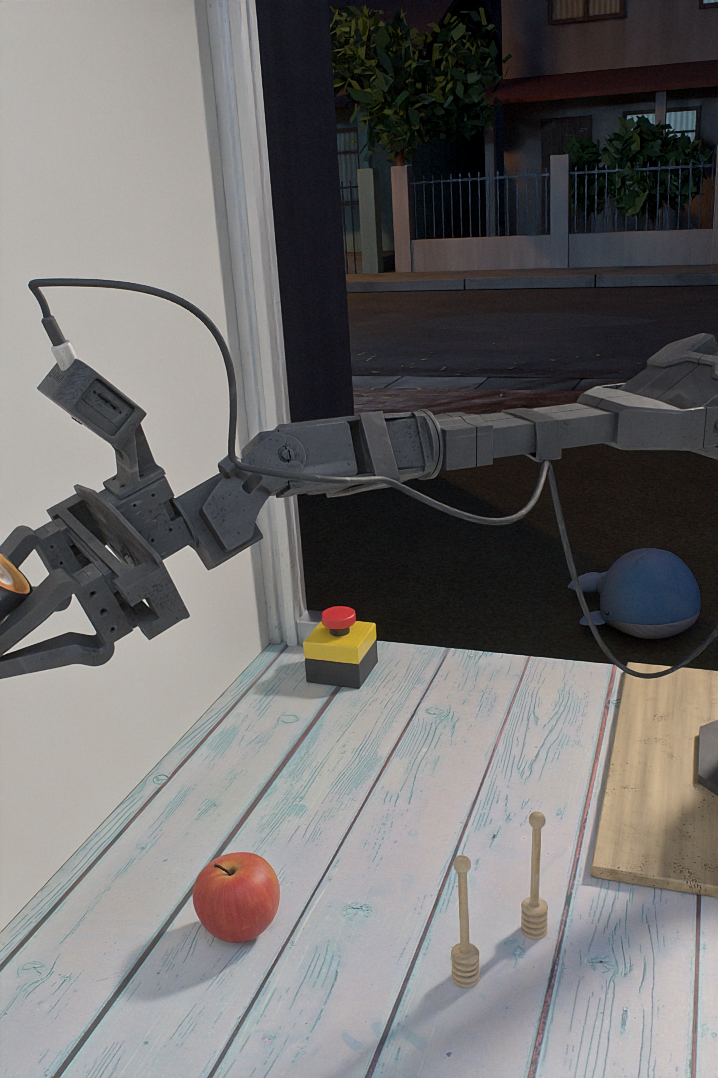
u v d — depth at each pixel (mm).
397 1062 617
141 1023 660
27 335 744
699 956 685
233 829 863
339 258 5036
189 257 973
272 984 688
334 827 857
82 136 793
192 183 969
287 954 715
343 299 5126
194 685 1038
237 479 544
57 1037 652
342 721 1030
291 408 4620
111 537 576
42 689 788
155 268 913
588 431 635
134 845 850
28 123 728
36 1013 673
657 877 751
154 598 480
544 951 701
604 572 3072
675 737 936
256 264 1048
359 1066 616
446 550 3565
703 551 3393
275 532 1169
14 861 765
